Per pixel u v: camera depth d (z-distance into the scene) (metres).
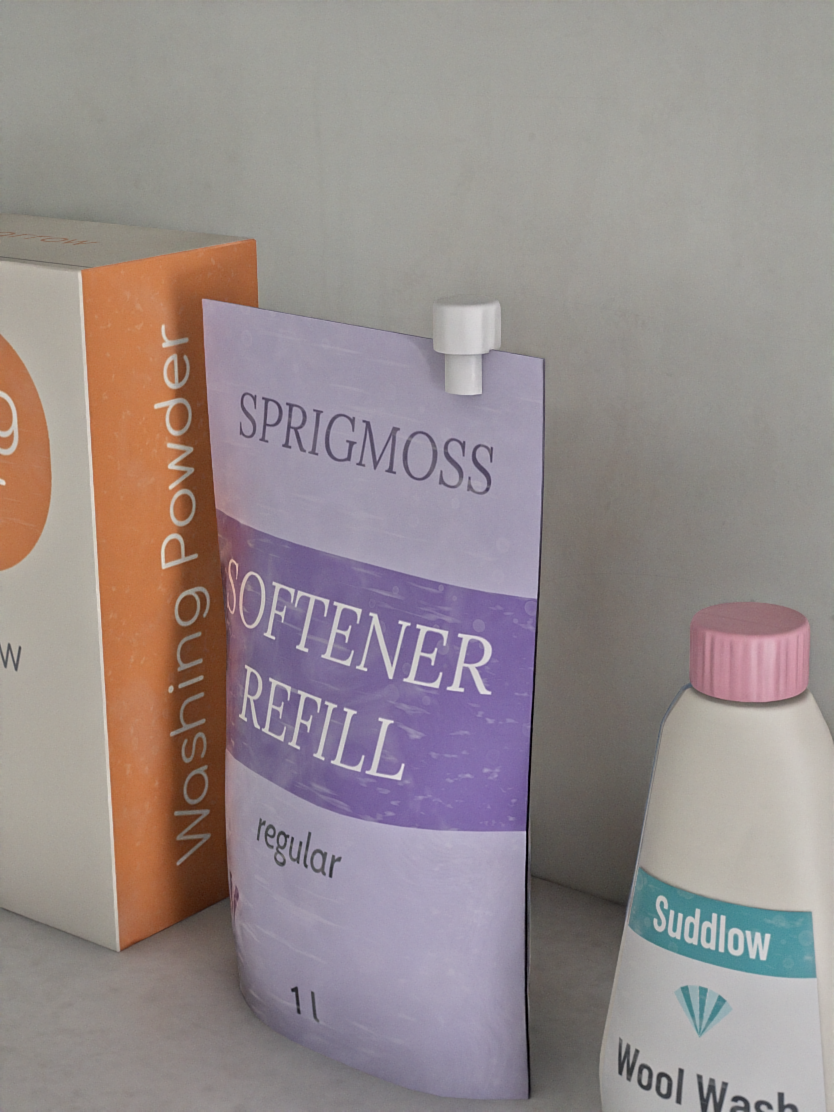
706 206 0.718
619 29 0.725
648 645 0.774
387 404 0.656
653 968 0.587
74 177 0.915
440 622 0.644
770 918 0.565
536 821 0.827
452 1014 0.667
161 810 0.780
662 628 0.768
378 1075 0.688
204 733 0.791
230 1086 0.685
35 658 0.766
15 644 0.771
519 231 0.770
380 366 0.655
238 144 0.849
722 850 0.568
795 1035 0.568
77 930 0.786
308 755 0.675
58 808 0.777
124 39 0.877
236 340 0.703
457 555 0.640
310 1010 0.698
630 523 0.767
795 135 0.691
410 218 0.801
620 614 0.779
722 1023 0.575
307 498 0.683
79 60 0.897
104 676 0.747
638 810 0.794
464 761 0.646
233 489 0.715
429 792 0.651
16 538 0.758
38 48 0.912
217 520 0.729
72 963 0.768
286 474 0.691
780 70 0.689
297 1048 0.707
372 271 0.819
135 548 0.748
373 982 0.673
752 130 0.701
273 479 0.696
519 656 0.634
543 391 0.610
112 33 0.881
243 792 0.706
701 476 0.743
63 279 0.714
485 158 0.773
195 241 0.766
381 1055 0.684
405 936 0.663
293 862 0.683
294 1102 0.675
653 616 0.770
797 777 0.558
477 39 0.763
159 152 0.879
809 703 0.564
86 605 0.743
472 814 0.650
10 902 0.807
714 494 0.741
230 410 0.711
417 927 0.661
